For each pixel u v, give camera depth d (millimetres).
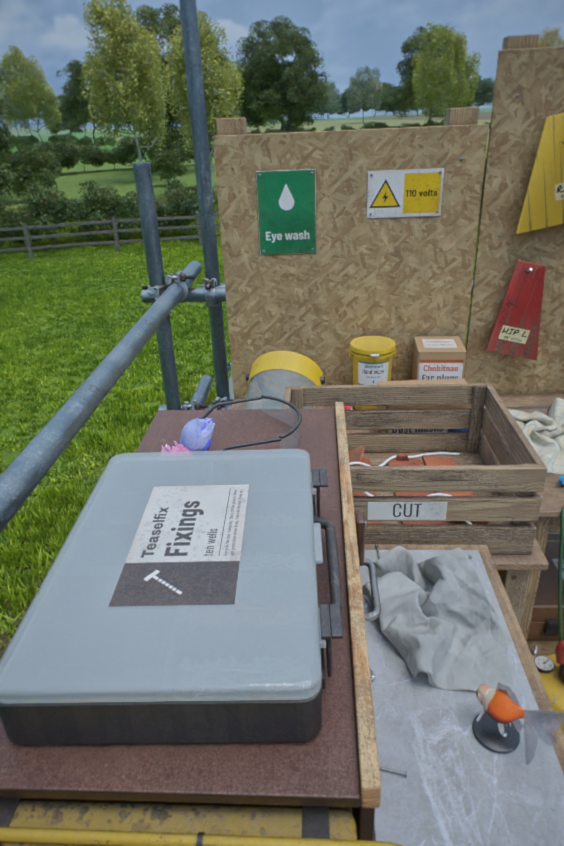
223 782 441
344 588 618
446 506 1137
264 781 440
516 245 1654
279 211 1643
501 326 1718
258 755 458
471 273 1695
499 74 1475
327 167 1590
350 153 1572
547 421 1592
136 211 24035
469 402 1456
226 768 450
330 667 496
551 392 1844
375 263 1696
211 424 865
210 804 465
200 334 12808
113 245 23377
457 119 1534
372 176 1591
